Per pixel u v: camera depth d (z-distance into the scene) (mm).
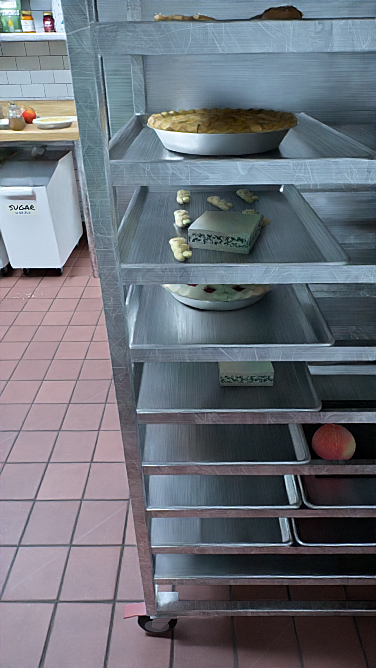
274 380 794
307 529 958
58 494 1453
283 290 819
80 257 3168
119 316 568
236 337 685
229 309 752
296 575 976
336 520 975
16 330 2329
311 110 921
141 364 832
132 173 492
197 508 837
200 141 598
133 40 424
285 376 804
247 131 577
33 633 1103
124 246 650
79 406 1817
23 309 2524
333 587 1188
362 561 1025
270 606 1013
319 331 676
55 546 1300
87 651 1068
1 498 1442
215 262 560
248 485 906
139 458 724
